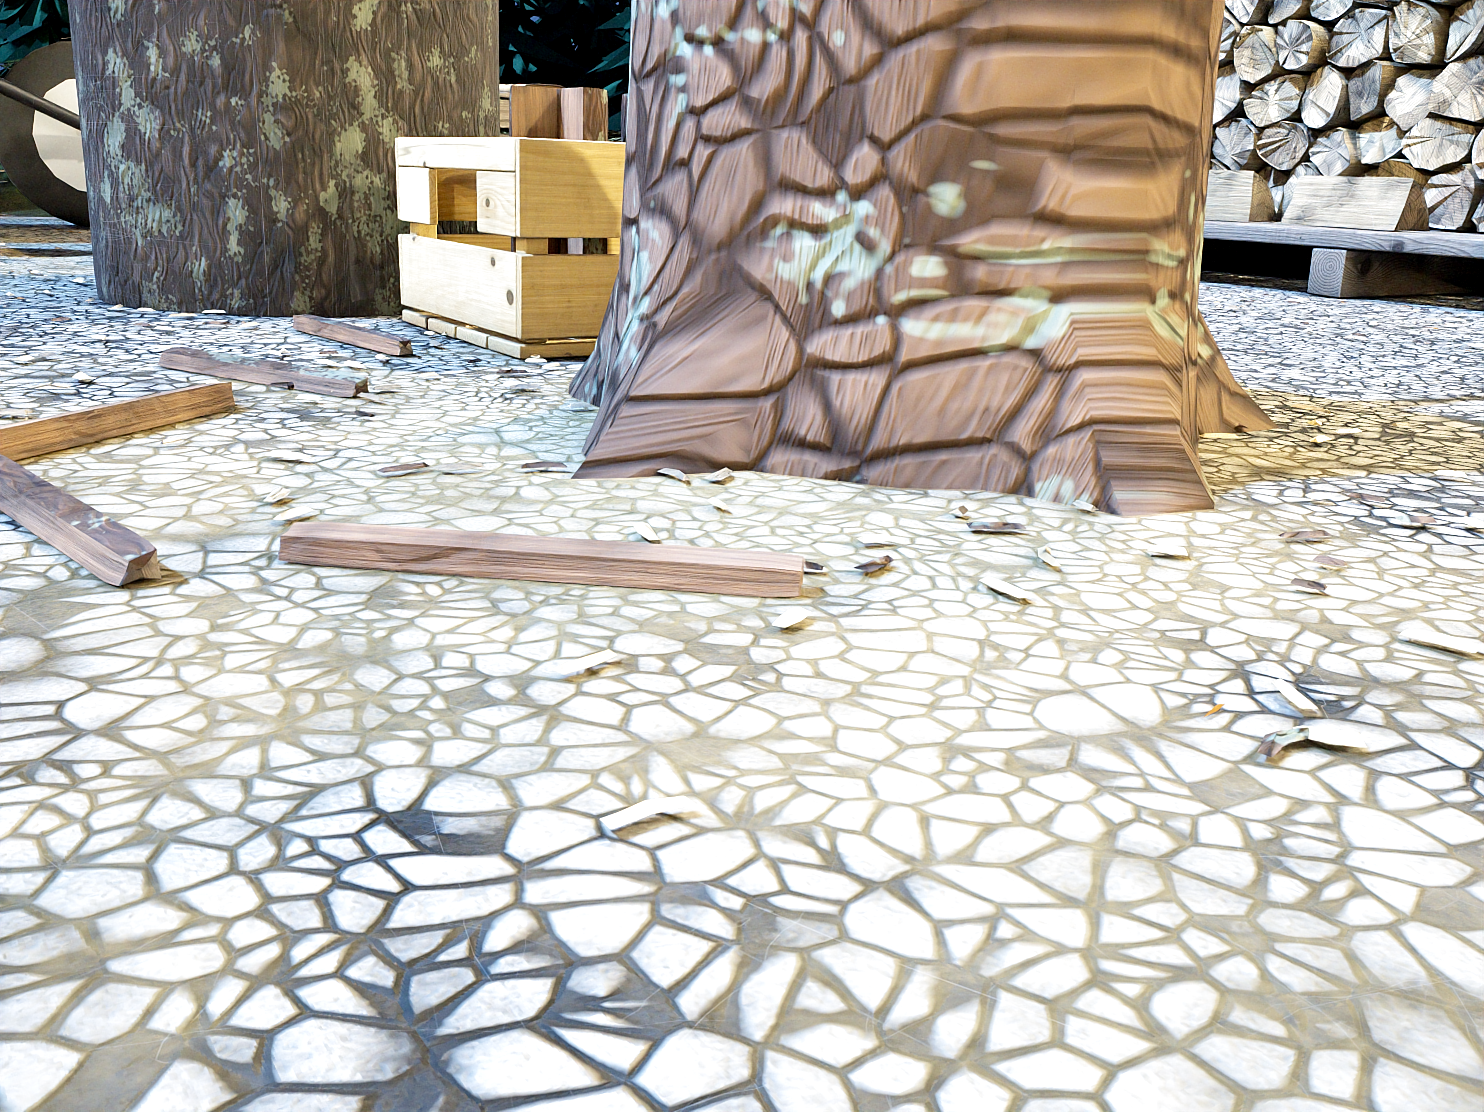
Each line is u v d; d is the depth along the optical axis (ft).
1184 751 1.219
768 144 2.194
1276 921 0.941
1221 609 1.636
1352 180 6.827
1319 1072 0.781
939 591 1.665
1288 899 0.971
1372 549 1.940
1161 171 2.183
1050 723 1.271
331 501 1.987
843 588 1.662
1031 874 0.992
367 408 2.734
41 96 7.919
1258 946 0.909
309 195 4.112
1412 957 0.903
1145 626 1.562
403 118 4.229
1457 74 6.831
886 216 2.138
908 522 1.993
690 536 1.872
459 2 4.306
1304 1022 0.828
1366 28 7.255
